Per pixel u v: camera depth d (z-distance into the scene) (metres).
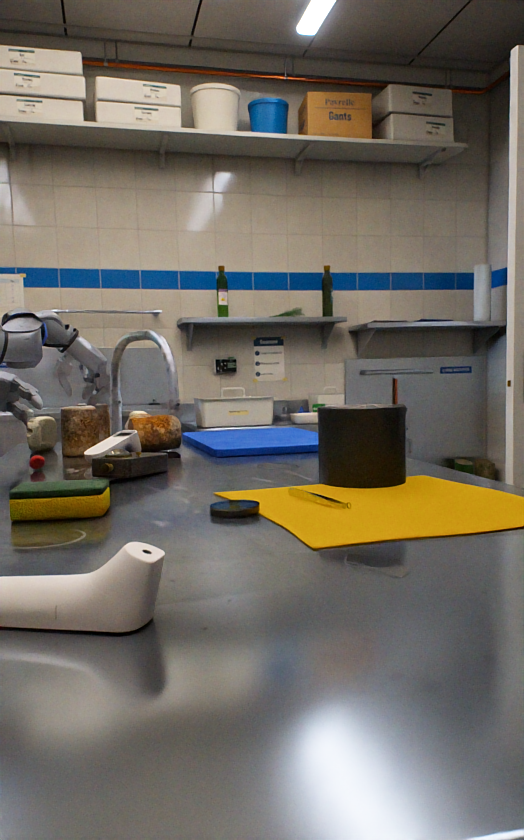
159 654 0.370
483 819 0.230
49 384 3.511
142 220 3.566
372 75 3.789
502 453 3.958
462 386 4.048
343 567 0.521
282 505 0.761
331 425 0.873
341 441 0.865
